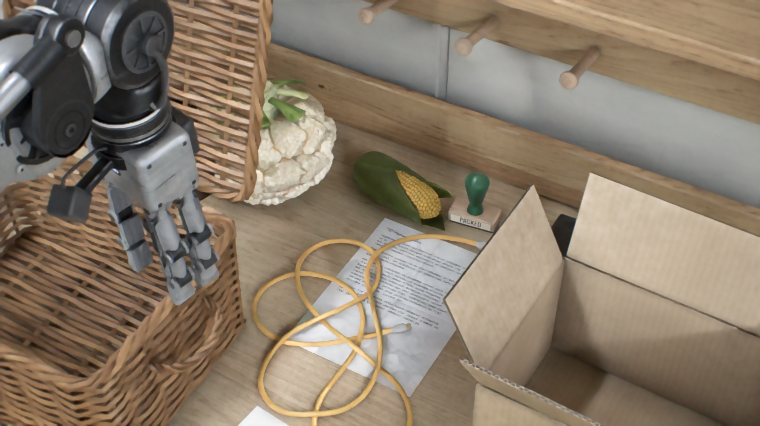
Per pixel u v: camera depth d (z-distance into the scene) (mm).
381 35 1433
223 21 1068
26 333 1216
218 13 1062
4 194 1281
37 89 639
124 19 721
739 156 1256
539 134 1358
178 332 1091
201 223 886
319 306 1262
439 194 1360
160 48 761
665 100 1262
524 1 923
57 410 1035
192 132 862
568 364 1192
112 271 1296
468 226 1363
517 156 1383
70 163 1211
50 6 736
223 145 1120
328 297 1273
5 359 1031
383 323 1242
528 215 1056
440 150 1449
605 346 1159
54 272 1292
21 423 1106
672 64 1172
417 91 1463
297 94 1327
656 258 1055
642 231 1053
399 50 1433
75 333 1224
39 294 1268
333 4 1443
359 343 1210
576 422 893
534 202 1065
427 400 1162
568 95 1332
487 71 1376
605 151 1357
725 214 1266
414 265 1311
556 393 1162
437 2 1290
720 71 1146
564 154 1339
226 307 1178
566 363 1193
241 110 1099
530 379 1177
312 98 1360
